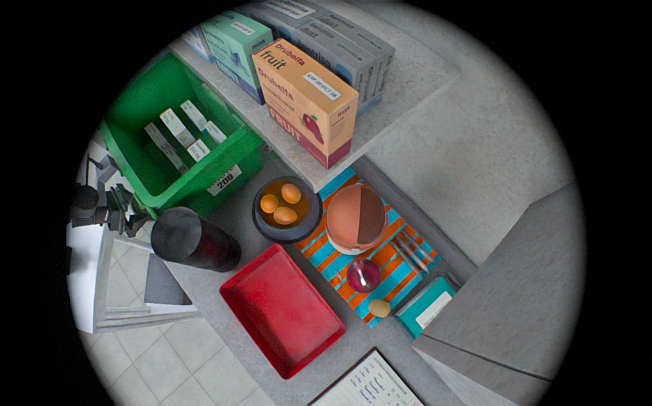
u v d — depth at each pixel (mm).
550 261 163
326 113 145
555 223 197
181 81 573
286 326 538
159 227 393
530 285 165
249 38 160
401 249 576
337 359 527
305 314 543
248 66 180
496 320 168
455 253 516
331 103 146
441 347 203
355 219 404
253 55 156
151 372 1333
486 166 317
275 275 560
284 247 576
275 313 543
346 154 216
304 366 478
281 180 570
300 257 572
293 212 545
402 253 561
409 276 563
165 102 585
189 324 1397
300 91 148
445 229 514
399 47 247
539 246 195
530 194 286
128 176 413
